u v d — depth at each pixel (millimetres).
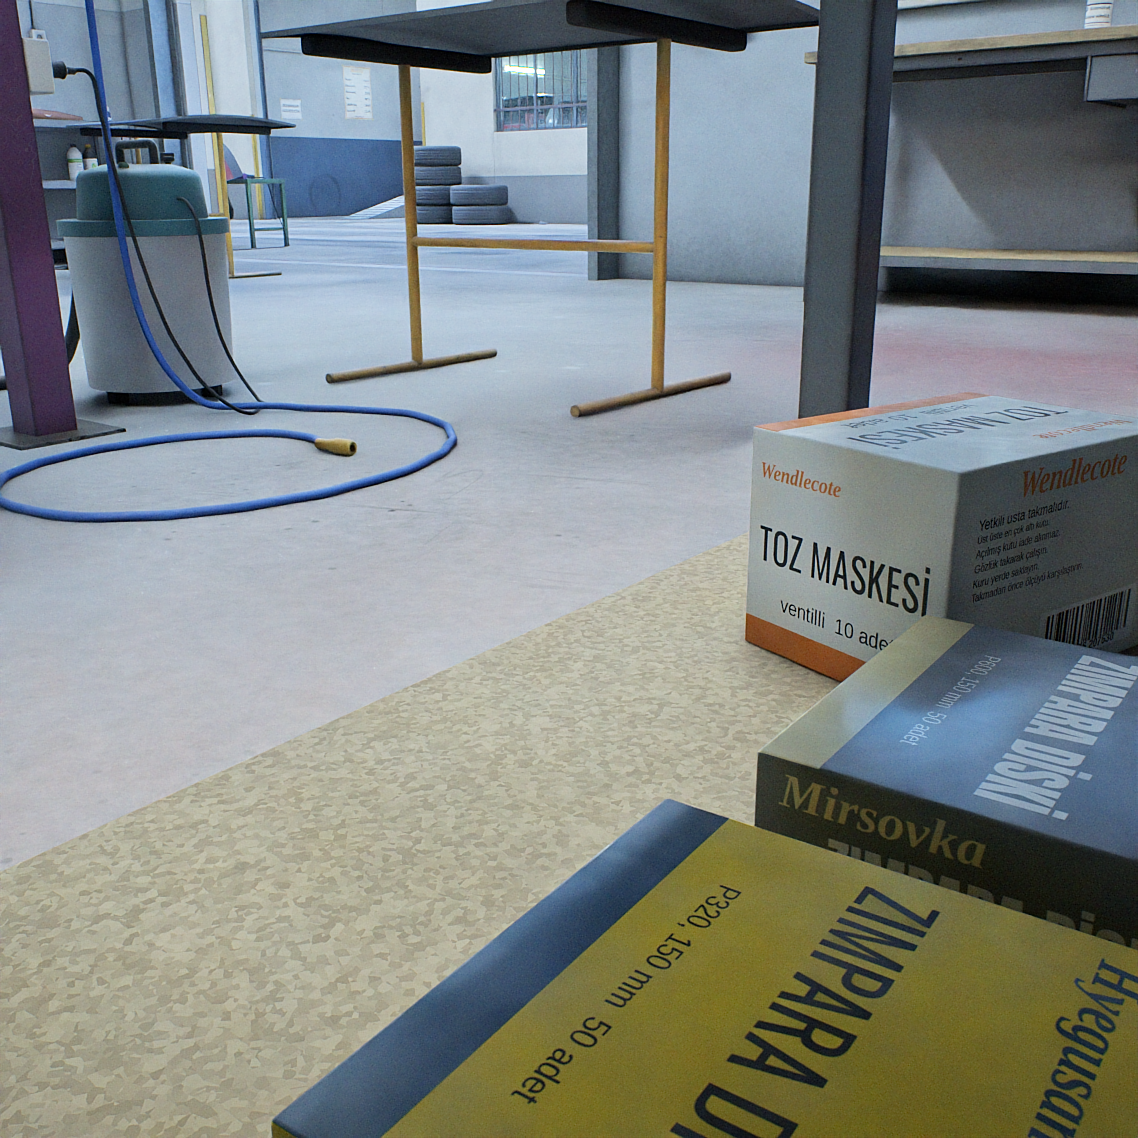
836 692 427
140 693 1022
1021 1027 257
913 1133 228
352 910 406
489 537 1467
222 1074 332
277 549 1427
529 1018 261
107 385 2382
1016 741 388
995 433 580
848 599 571
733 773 498
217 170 7470
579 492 1678
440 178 13919
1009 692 425
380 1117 234
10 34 1904
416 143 20102
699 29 2252
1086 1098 237
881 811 362
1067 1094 238
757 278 5117
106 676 1058
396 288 5141
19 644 1136
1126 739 389
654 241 2314
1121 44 3515
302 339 3425
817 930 291
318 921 400
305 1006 359
